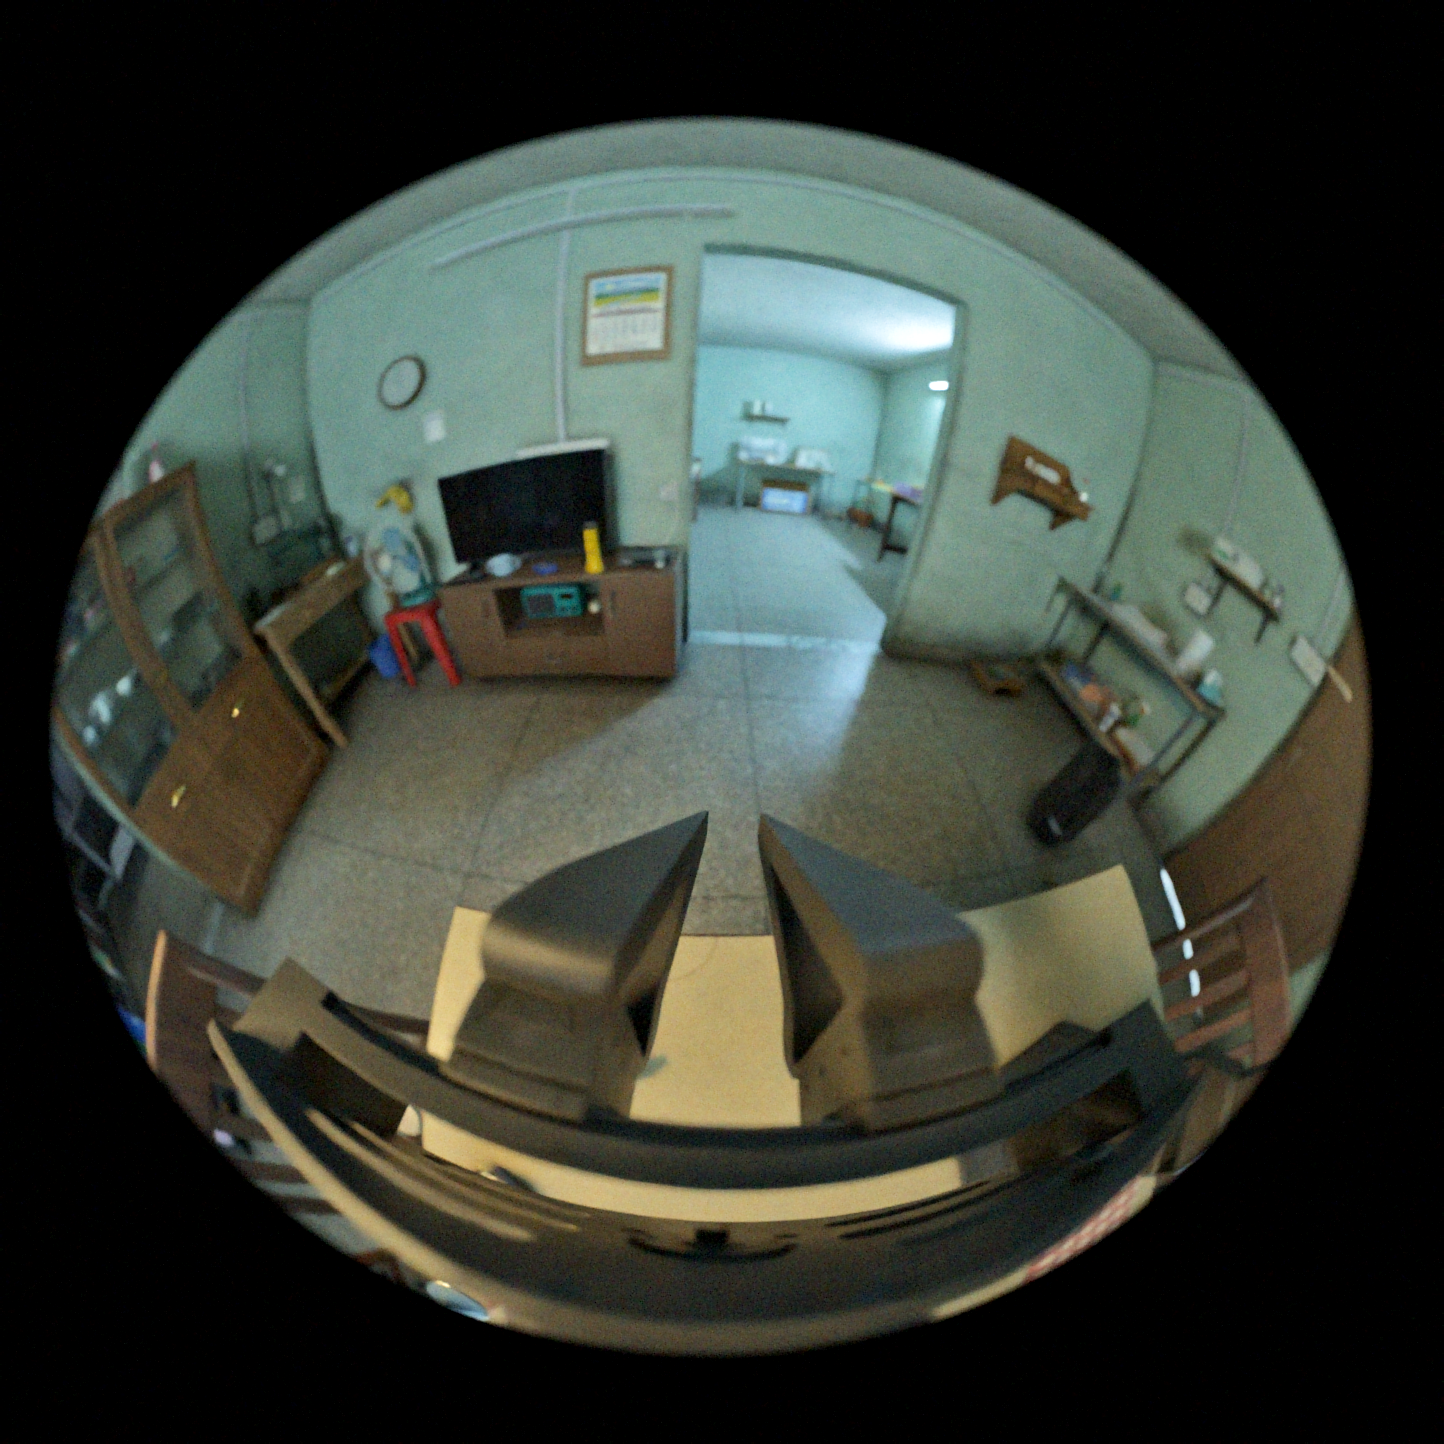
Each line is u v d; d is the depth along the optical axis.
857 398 3.434
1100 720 1.280
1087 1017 0.158
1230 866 0.448
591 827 1.131
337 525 1.147
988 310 0.441
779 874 0.085
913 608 1.709
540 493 1.108
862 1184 0.100
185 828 0.349
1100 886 0.258
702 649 1.865
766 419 3.835
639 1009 0.063
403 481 1.089
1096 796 0.862
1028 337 0.472
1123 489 0.876
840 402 3.522
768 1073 0.180
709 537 3.391
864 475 4.371
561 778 1.259
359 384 0.597
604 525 1.233
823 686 1.696
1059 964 0.208
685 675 1.703
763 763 1.352
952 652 1.889
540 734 1.404
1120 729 1.134
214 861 0.462
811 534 3.790
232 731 0.621
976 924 0.253
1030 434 0.882
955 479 1.165
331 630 1.376
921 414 2.749
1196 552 0.581
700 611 2.168
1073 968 0.201
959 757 1.411
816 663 1.830
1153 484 0.679
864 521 4.025
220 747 0.559
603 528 1.242
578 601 1.421
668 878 0.066
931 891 0.994
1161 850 0.937
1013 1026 0.178
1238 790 0.489
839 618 2.221
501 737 1.382
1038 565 1.399
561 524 1.215
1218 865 0.526
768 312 1.764
